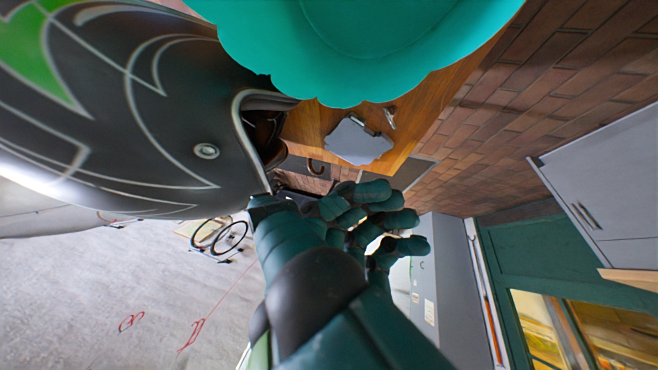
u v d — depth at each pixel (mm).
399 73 108
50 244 2068
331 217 73
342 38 153
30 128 70
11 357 1080
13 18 67
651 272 483
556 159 916
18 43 66
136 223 2732
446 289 1561
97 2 82
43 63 68
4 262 1718
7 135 70
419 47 119
